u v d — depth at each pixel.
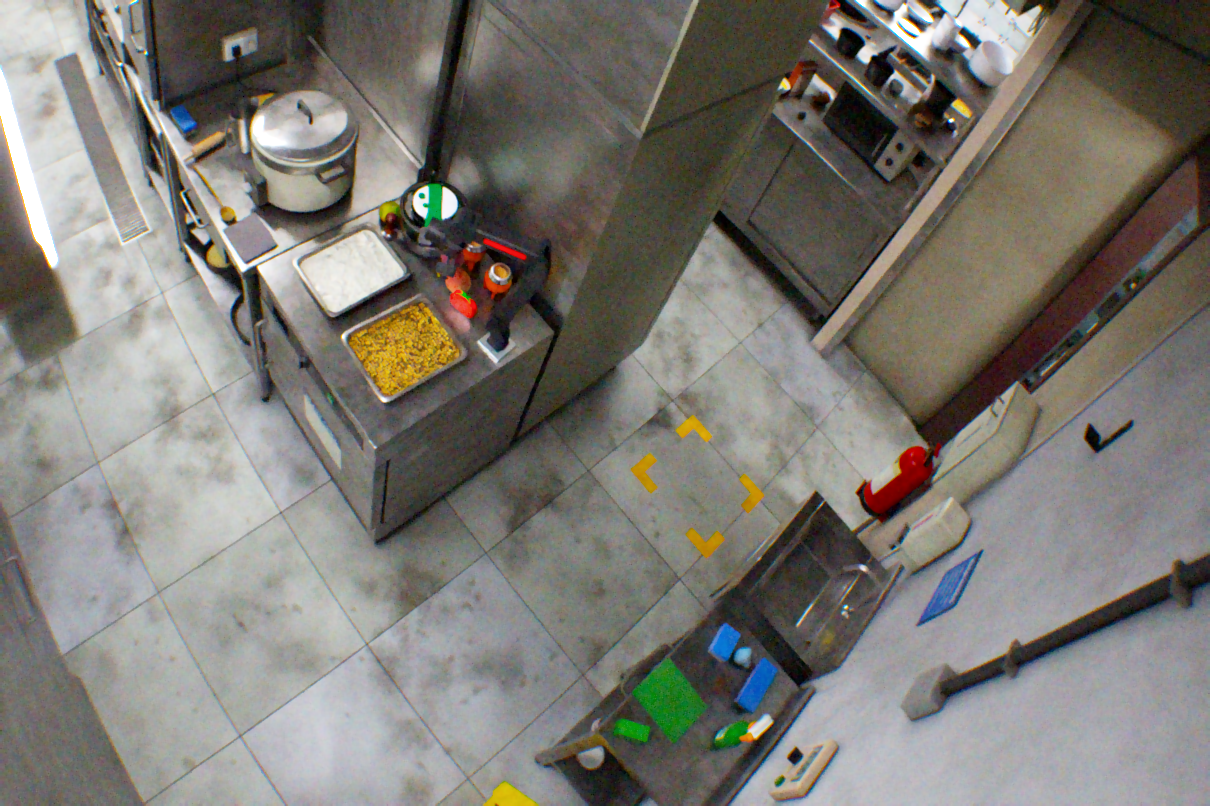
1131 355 1.533
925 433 3.782
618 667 2.657
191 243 2.993
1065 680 0.844
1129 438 1.230
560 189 2.117
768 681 1.834
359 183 2.548
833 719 1.548
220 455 2.667
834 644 1.998
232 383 2.858
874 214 3.434
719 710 1.799
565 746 2.011
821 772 1.336
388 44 2.393
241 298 2.906
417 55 2.288
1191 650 0.663
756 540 3.152
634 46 1.685
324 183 2.242
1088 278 2.733
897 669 1.474
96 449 2.486
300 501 2.673
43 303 0.208
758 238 4.067
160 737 1.992
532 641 2.629
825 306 3.901
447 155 2.493
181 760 1.975
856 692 1.573
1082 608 0.951
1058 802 0.665
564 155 2.041
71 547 2.237
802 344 3.942
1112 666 0.769
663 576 2.934
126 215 3.149
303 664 2.325
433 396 2.115
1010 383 3.253
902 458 2.681
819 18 2.077
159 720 2.024
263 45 2.690
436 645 2.517
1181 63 2.116
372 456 2.031
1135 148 2.384
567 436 3.195
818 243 3.798
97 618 2.135
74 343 2.695
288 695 2.242
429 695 2.401
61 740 1.417
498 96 2.150
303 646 2.362
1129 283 2.812
